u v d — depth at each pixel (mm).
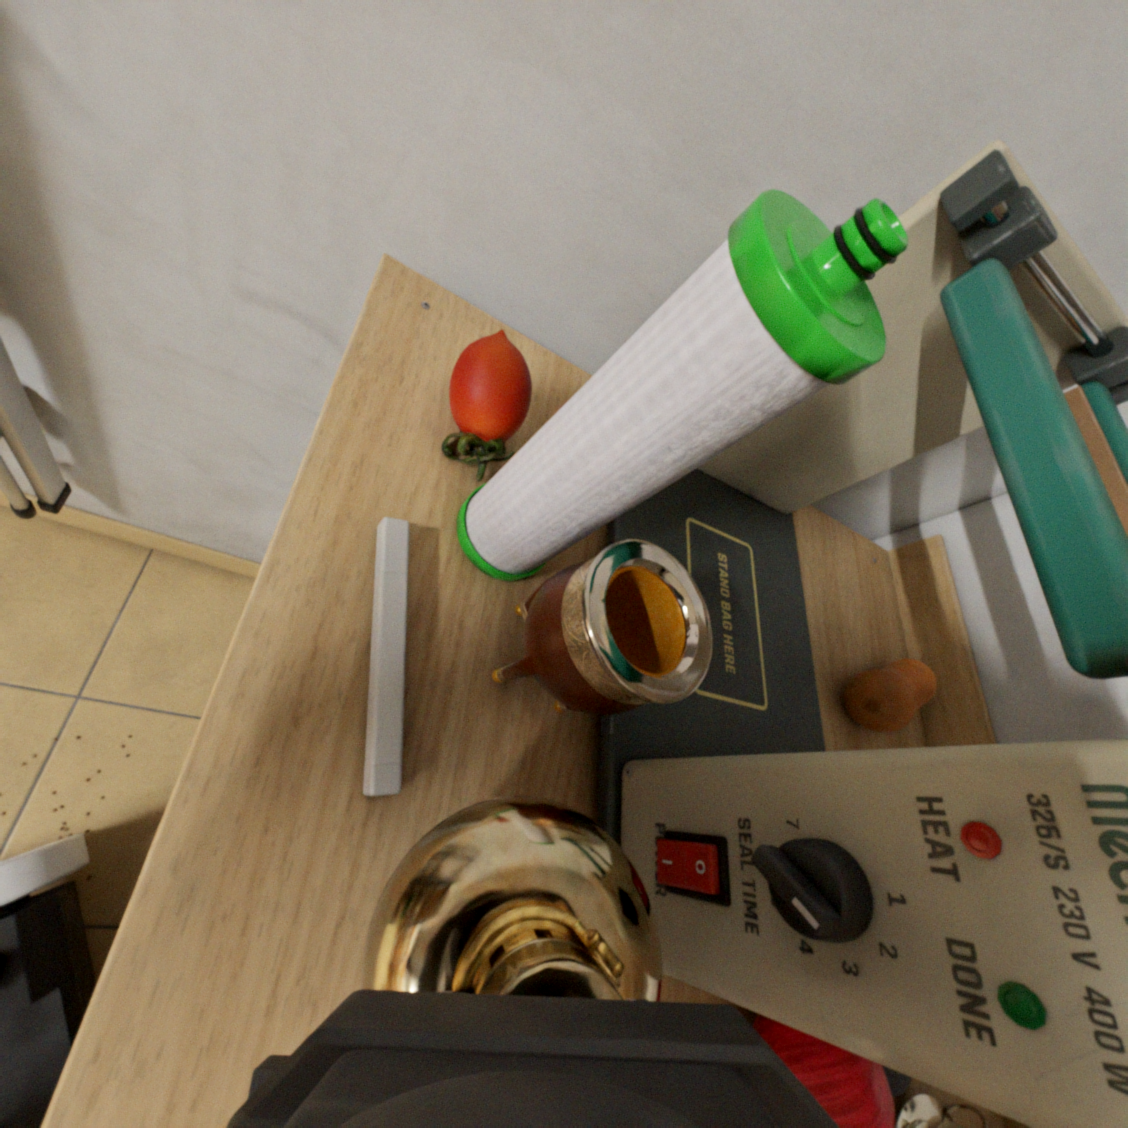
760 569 472
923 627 618
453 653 318
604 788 318
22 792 827
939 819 177
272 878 236
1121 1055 132
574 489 257
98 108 357
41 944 656
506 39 301
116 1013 198
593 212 380
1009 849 160
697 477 467
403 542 306
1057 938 147
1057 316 307
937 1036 162
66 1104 185
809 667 462
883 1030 174
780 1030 308
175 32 316
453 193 380
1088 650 182
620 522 395
